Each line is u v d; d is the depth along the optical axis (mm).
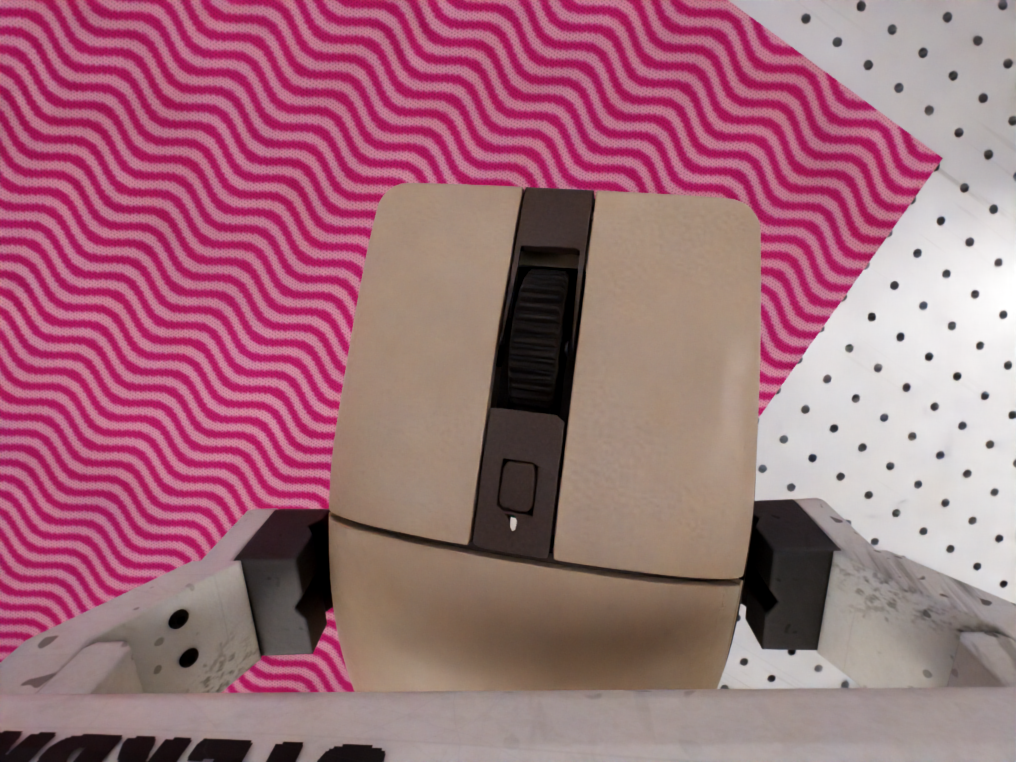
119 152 339
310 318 354
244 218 345
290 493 369
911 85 343
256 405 361
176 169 341
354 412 78
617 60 337
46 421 360
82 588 375
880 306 361
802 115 343
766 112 343
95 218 344
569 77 338
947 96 344
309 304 353
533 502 69
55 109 335
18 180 340
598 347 70
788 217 351
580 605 67
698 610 69
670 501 67
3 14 327
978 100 345
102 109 335
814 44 339
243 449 365
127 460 364
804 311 359
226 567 78
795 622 81
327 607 94
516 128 341
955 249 357
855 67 341
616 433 68
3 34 329
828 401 369
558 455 68
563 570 67
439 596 70
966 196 353
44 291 349
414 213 81
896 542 383
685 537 68
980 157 350
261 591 81
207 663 77
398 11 331
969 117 346
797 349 363
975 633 59
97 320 352
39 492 366
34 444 362
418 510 71
